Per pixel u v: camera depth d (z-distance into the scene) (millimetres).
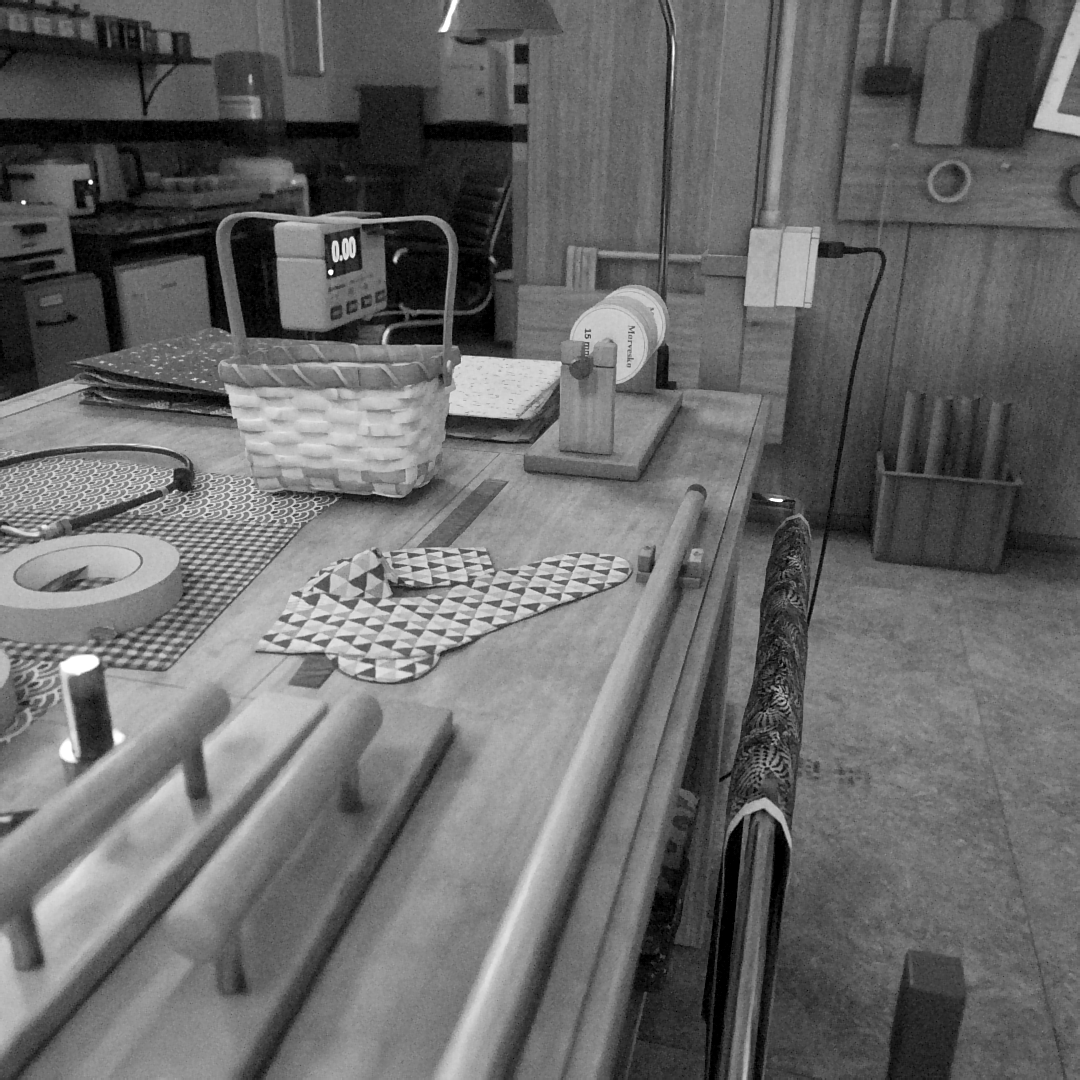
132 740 436
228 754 516
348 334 1827
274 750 520
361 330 4708
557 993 399
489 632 679
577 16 2781
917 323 2838
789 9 1167
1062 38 2494
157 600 683
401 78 5431
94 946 396
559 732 569
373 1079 362
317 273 1679
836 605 2615
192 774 477
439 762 541
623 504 911
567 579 754
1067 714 2146
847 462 3020
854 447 3000
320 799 415
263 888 371
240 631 674
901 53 2590
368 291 1851
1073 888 1653
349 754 442
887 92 2571
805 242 1219
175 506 886
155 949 416
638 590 744
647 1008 1415
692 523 809
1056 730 2088
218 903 349
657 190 2887
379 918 435
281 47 4983
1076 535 2929
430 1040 378
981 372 2840
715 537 842
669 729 574
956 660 2356
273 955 393
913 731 2076
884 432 2963
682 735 569
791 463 3063
